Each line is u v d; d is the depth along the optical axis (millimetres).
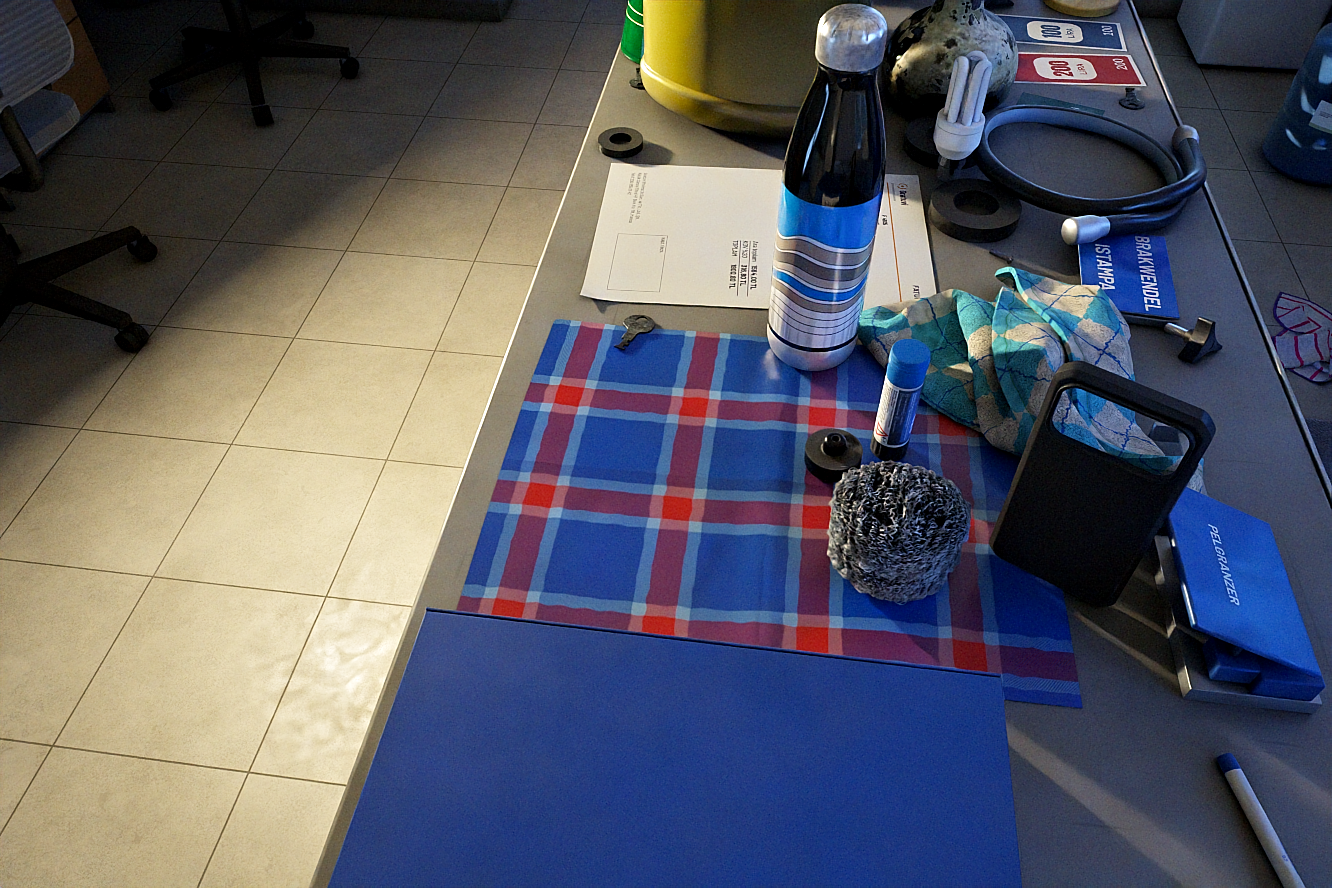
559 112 2894
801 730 503
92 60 2778
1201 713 566
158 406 2082
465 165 2705
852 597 620
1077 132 995
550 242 876
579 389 748
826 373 758
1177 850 514
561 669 528
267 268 2400
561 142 2782
